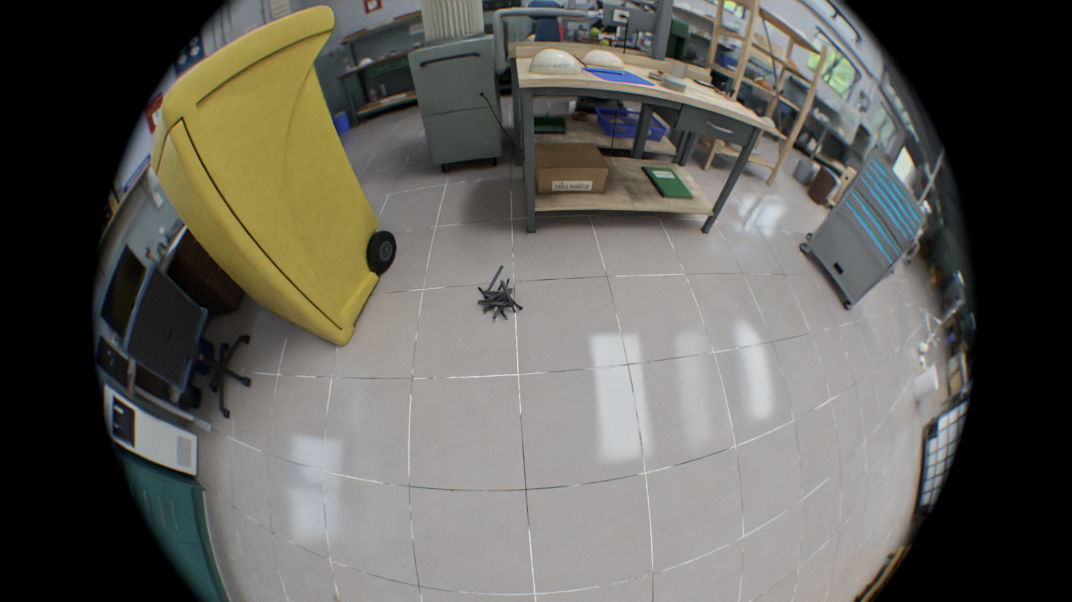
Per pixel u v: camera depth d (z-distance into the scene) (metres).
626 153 1.828
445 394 0.980
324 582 0.514
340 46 1.662
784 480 0.722
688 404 0.942
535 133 1.657
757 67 1.973
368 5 1.272
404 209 1.510
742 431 0.865
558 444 0.893
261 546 0.503
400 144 2.024
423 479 0.821
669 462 0.839
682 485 0.790
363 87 2.345
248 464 0.724
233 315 1.161
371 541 0.673
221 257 0.601
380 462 0.839
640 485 0.806
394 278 1.248
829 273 1.305
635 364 1.031
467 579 0.635
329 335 0.954
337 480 0.781
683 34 0.822
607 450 0.876
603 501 0.787
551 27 0.933
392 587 0.578
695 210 1.264
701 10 1.458
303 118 0.527
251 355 1.025
